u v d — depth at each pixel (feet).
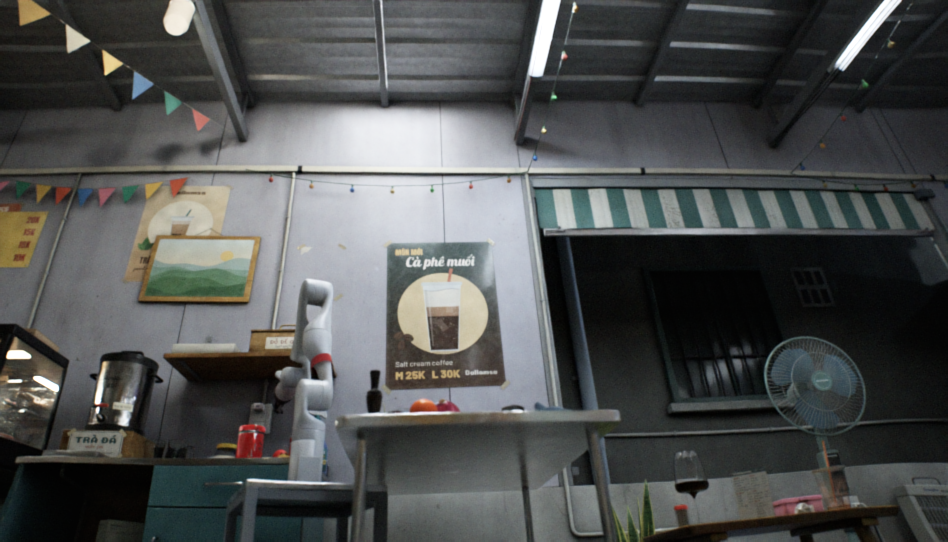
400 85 10.816
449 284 9.132
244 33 9.576
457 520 7.401
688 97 11.577
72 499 6.840
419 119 10.914
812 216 10.381
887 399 11.733
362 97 11.017
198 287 8.784
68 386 7.917
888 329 12.603
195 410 7.894
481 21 9.704
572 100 11.425
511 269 9.357
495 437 4.596
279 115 10.737
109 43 9.449
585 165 10.588
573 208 10.114
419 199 9.962
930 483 7.971
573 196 10.250
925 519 7.306
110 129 10.341
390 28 9.697
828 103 11.886
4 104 10.392
